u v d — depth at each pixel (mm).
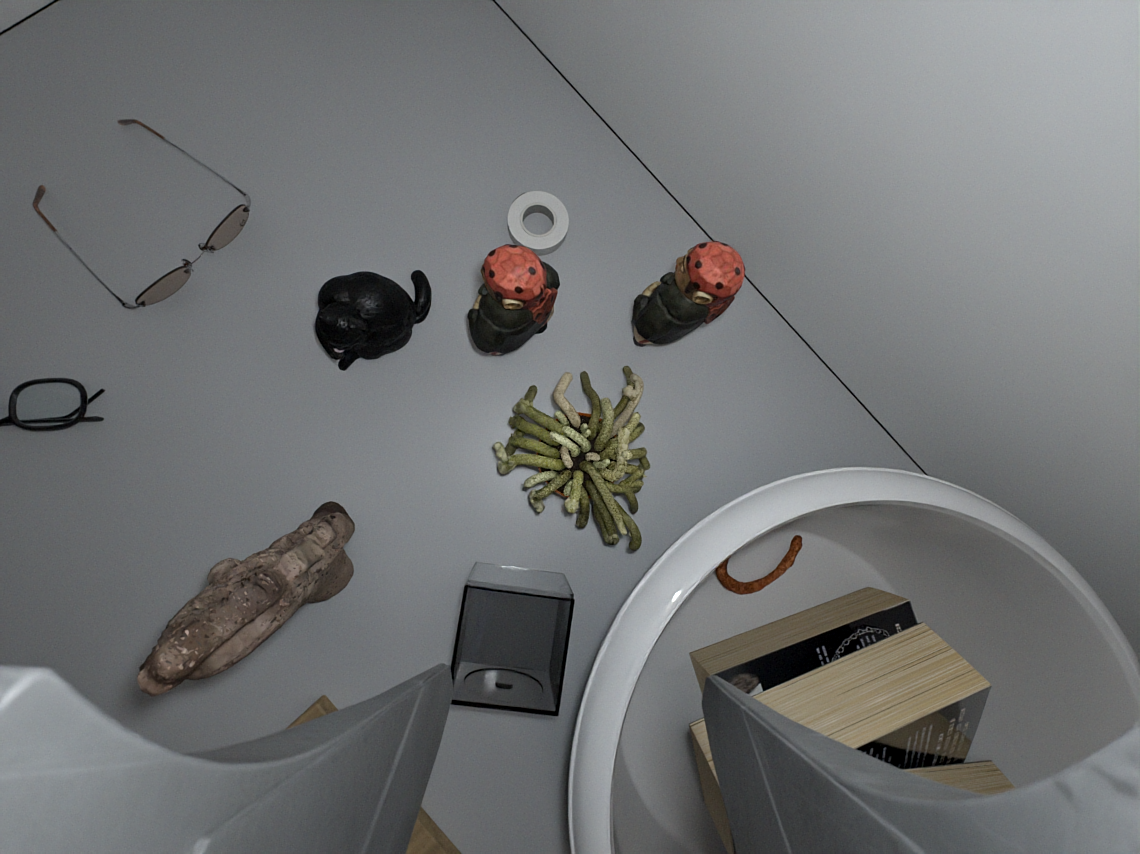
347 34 466
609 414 367
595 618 425
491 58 477
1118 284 250
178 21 452
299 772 68
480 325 356
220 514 406
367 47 466
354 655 403
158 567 397
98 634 388
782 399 464
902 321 369
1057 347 294
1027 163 245
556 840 401
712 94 361
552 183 468
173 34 450
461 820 396
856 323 406
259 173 442
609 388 450
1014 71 225
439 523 422
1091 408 303
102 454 403
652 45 373
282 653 398
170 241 428
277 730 392
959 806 50
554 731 411
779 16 288
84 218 424
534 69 480
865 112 287
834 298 406
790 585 441
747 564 439
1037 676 368
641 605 295
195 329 421
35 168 425
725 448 453
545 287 318
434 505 423
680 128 409
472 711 407
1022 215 261
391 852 101
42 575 389
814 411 466
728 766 114
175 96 443
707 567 293
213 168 439
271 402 420
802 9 276
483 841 396
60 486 397
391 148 457
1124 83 202
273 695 394
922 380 393
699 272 317
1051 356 301
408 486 423
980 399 362
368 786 89
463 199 457
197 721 387
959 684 303
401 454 425
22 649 382
